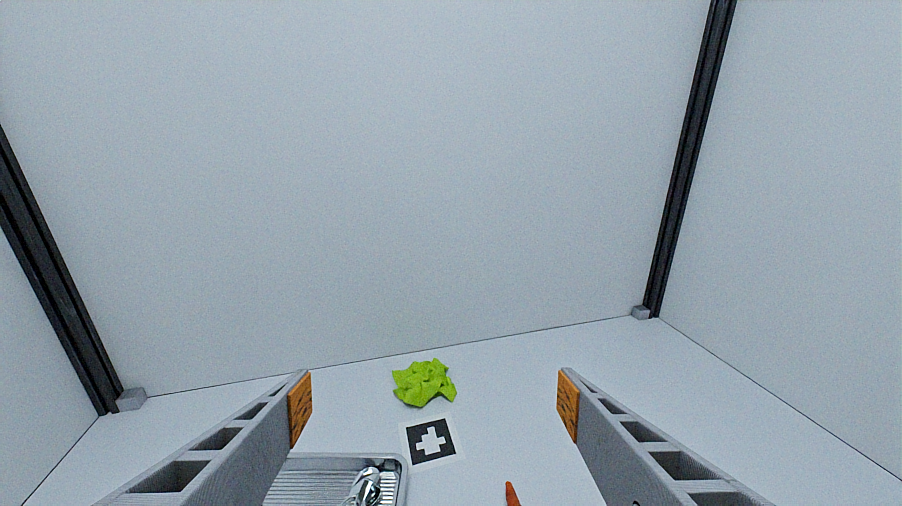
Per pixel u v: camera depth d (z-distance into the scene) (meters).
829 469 0.485
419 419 0.570
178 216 0.531
